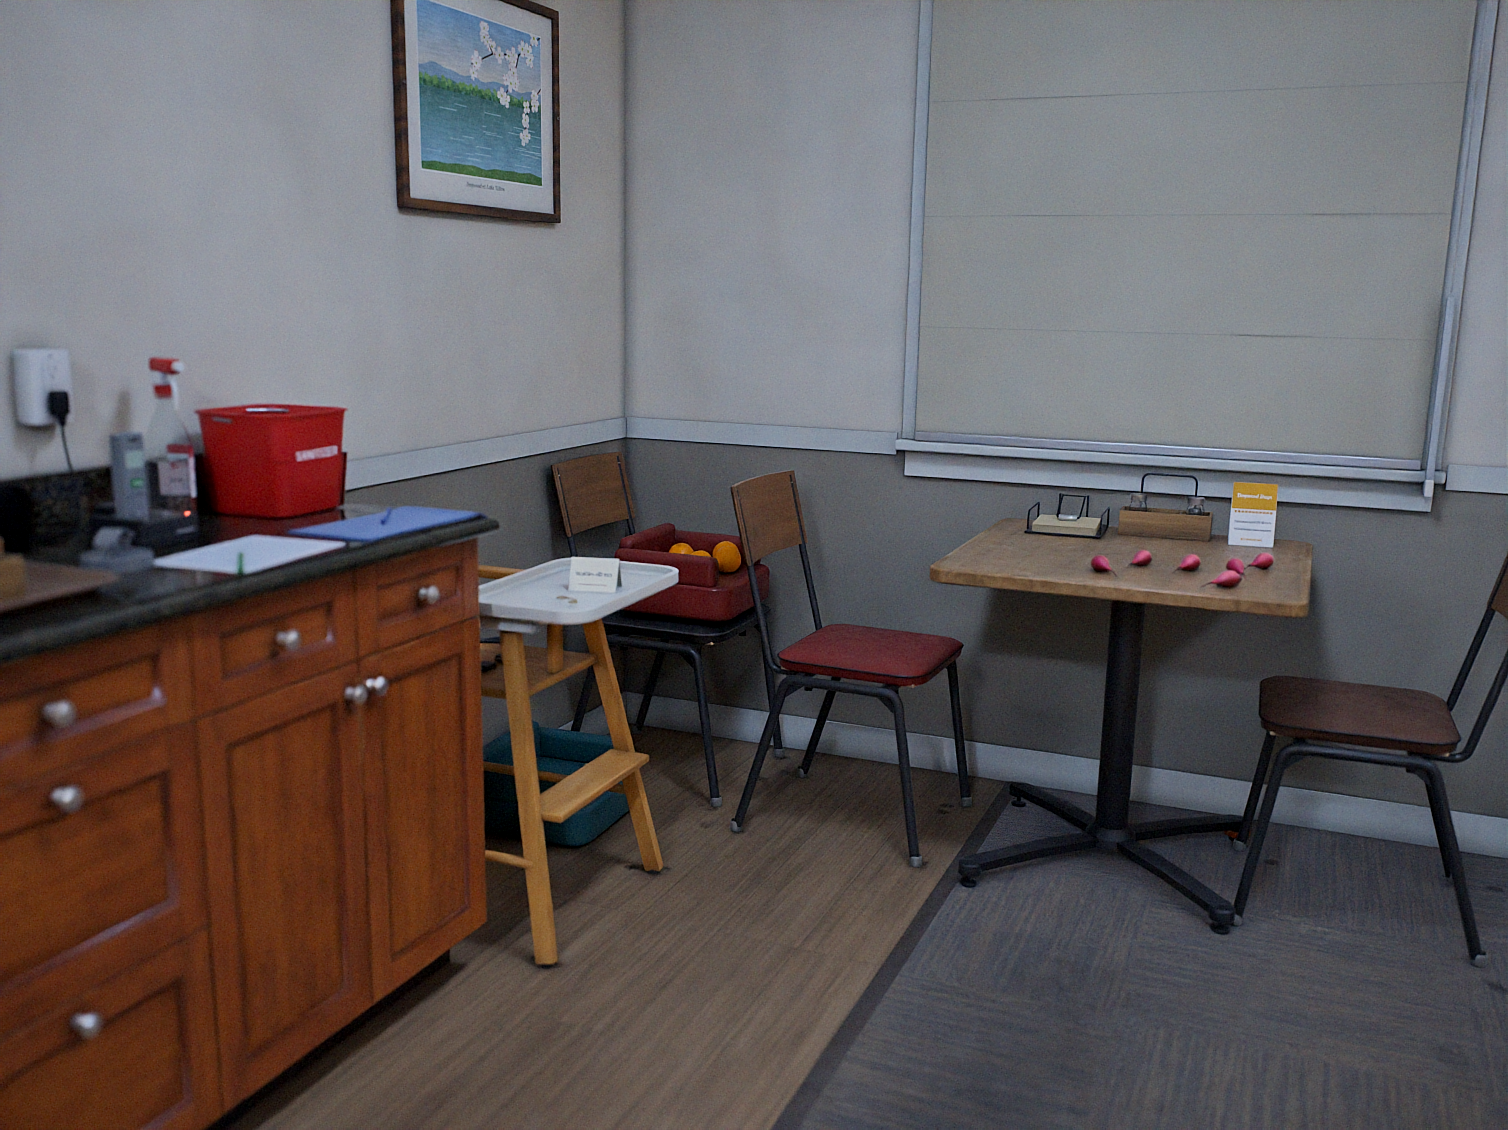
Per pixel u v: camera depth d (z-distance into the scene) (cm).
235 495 241.6
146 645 179.6
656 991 260.1
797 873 314.3
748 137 372.7
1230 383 332.2
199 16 241.0
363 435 293.5
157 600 179.3
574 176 363.7
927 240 354.7
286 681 205.3
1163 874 302.4
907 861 322.1
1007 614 368.5
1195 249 329.6
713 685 408.0
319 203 273.9
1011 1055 240.4
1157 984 266.2
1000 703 373.8
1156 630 353.7
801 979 265.7
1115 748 315.1
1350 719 282.9
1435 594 326.2
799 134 367.0
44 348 218.4
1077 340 344.6
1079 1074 234.8
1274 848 333.6
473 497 334.3
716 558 364.1
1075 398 347.4
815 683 321.4
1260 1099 228.4
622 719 302.7
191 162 242.5
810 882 309.6
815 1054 239.6
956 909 297.3
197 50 241.4
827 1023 249.8
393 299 298.4
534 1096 225.6
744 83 370.4
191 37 239.8
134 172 231.3
